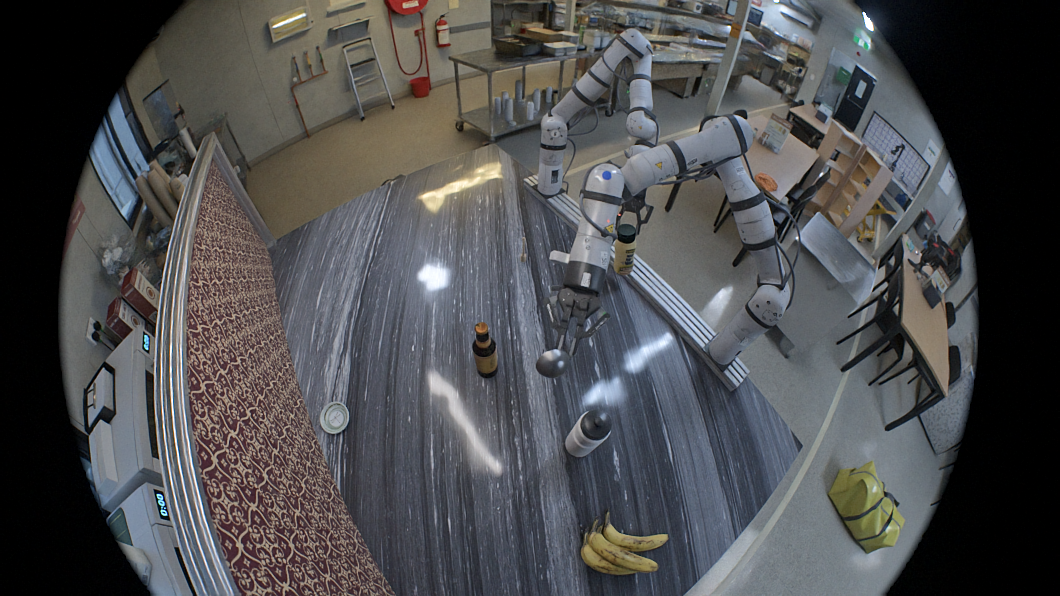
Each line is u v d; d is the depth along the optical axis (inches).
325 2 93.16
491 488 31.27
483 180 57.05
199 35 62.20
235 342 24.45
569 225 50.72
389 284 44.54
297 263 46.82
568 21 174.28
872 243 111.00
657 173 23.17
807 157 89.31
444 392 36.69
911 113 90.44
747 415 34.89
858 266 58.12
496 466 32.51
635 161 23.24
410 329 40.86
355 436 33.45
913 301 53.99
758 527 54.24
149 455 18.49
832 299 56.76
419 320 41.57
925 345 45.95
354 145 130.85
